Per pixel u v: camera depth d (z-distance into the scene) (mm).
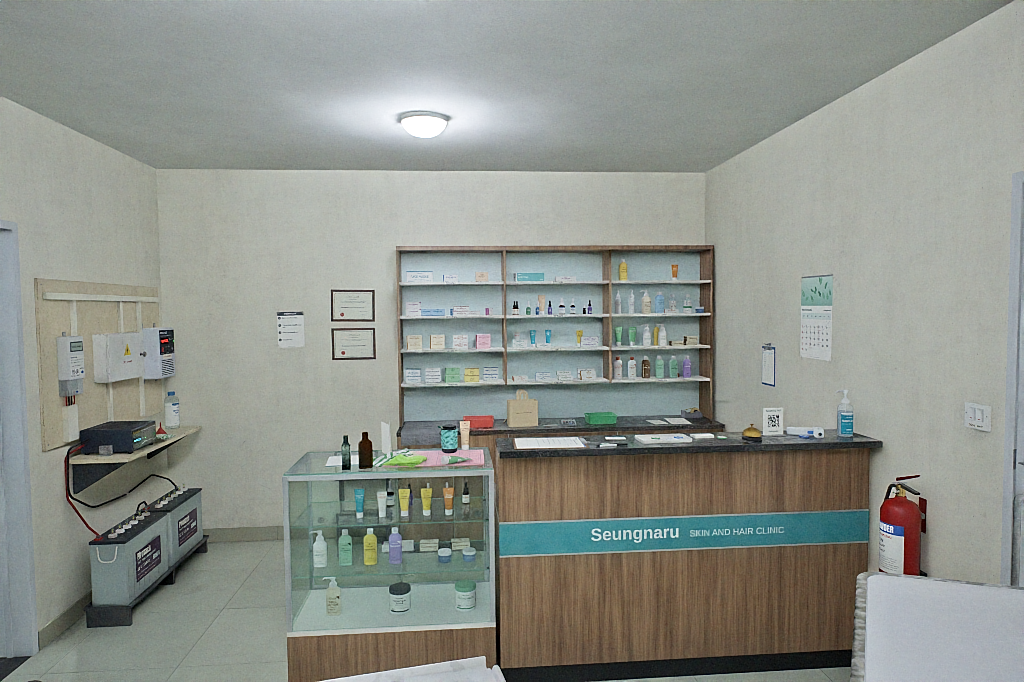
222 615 3599
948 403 2509
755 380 4137
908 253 2719
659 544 2899
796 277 3619
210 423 4715
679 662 2951
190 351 4678
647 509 2890
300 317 4728
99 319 3810
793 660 2996
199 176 4622
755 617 2957
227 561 4381
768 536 2938
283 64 2685
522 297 4833
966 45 2395
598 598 2893
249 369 4718
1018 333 2187
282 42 2466
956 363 2466
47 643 3298
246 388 4723
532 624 2874
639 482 2881
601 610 2897
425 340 4791
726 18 2301
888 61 2721
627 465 2872
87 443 3557
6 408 3124
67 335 3495
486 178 4786
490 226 4806
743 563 2939
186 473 4719
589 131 3743
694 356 4963
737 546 2928
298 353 4740
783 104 3282
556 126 3634
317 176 4687
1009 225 2221
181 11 2204
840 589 2984
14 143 3120
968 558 2421
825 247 3330
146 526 3720
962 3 2205
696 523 2908
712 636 2945
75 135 3623
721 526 2918
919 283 2657
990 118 2293
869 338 2985
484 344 4665
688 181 4909
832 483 2954
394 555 2942
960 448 2452
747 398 4255
